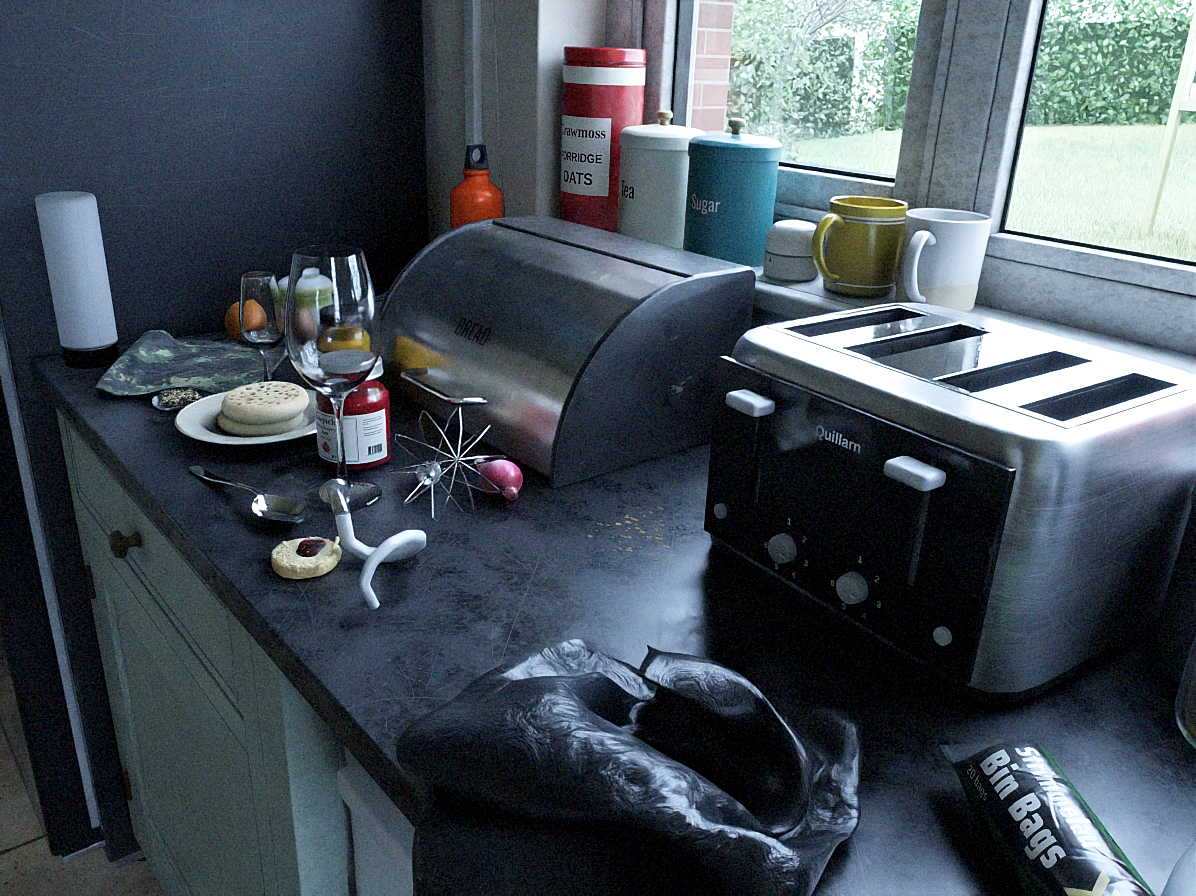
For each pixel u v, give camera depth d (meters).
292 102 1.401
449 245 1.190
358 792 0.764
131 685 1.342
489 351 1.032
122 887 1.618
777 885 0.449
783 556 0.734
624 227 1.273
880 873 0.518
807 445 0.709
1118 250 0.944
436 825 0.501
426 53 1.555
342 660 0.677
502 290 1.068
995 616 0.622
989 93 0.986
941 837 0.543
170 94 1.298
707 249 1.171
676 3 1.324
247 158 1.386
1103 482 0.610
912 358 0.723
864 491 0.673
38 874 1.637
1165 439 0.644
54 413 1.332
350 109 1.458
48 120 1.221
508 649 0.695
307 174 1.448
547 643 0.704
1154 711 0.655
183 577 0.962
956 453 0.606
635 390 0.972
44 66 1.200
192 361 1.239
